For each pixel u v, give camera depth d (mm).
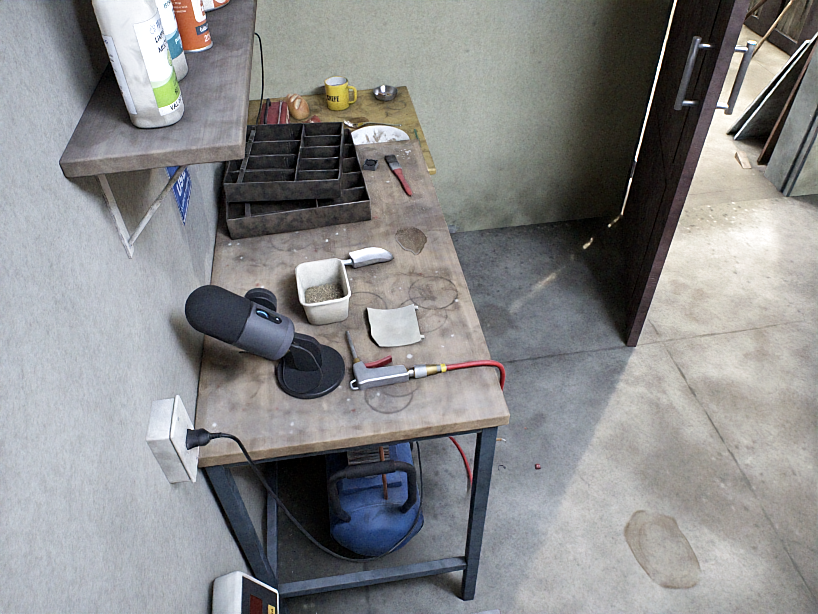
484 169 2639
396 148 1741
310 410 1095
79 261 691
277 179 1508
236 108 739
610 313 2449
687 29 1968
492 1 2165
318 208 1443
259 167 1563
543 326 2407
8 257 541
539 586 1692
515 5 2186
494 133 2528
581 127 2568
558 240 2791
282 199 1466
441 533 1811
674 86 2062
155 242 990
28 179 593
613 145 2652
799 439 2006
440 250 1408
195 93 772
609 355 2292
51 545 552
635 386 2184
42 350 583
